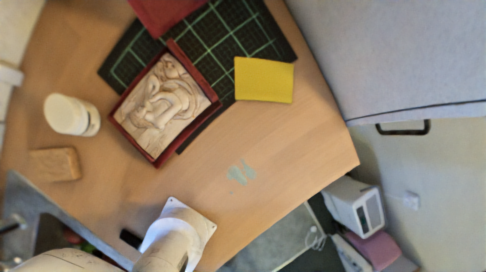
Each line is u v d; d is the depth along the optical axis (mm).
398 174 716
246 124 247
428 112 121
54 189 194
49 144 148
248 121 244
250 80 193
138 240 324
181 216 278
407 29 69
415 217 799
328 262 1756
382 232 1046
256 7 117
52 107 99
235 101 214
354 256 1140
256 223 385
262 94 212
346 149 307
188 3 92
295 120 257
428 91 102
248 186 327
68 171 176
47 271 80
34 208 192
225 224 369
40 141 137
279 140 278
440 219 613
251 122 247
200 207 330
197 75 157
